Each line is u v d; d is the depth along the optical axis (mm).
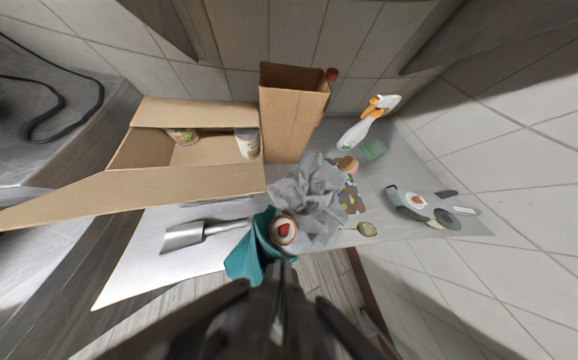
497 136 444
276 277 94
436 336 644
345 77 482
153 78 423
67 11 331
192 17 326
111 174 247
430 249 597
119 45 365
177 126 323
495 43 342
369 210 418
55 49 380
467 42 373
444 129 529
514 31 328
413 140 616
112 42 361
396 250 730
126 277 286
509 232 444
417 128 601
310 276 1035
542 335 449
